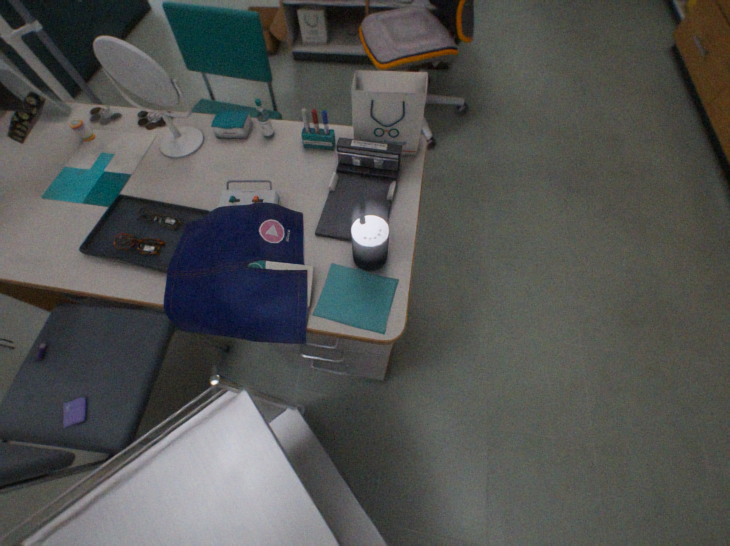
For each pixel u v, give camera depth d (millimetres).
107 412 948
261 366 1454
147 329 1058
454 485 1221
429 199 1832
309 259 837
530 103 2153
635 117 2049
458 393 1366
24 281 847
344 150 908
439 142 2030
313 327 754
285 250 831
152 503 615
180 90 855
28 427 939
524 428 1296
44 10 2088
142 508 612
